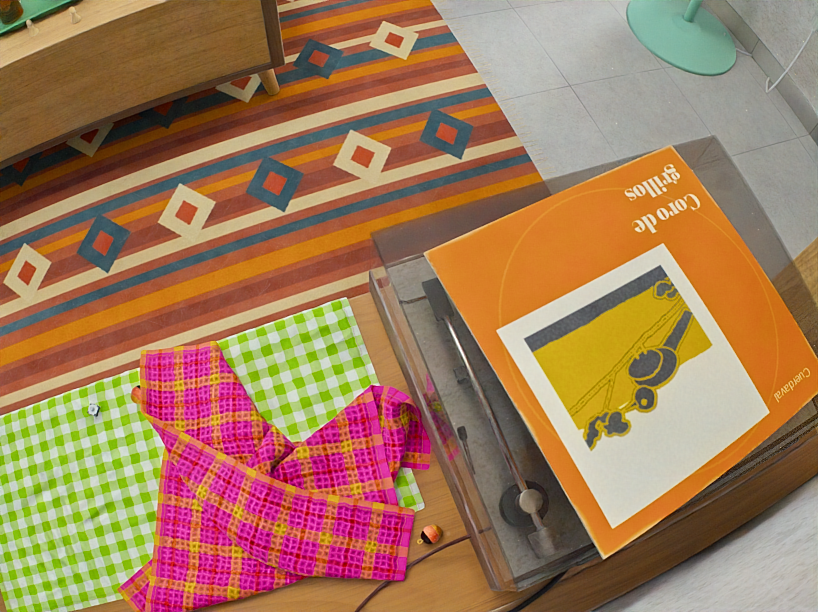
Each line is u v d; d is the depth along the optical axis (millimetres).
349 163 1471
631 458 522
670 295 584
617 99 1587
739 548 537
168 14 1166
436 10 1693
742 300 584
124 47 1192
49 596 583
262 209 1419
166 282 1345
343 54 1612
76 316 1309
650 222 615
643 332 568
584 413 538
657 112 1578
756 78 1669
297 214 1415
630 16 1716
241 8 1231
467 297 578
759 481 652
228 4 1207
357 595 606
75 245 1377
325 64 1597
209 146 1487
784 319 577
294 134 1503
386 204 1430
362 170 1464
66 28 1098
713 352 562
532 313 573
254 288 1344
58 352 1275
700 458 522
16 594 579
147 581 595
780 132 1585
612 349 561
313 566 593
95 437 658
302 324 714
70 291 1332
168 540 614
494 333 565
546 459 524
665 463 520
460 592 609
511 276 587
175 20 1188
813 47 1435
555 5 1732
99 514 625
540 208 616
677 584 534
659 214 619
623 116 1564
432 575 615
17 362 1262
